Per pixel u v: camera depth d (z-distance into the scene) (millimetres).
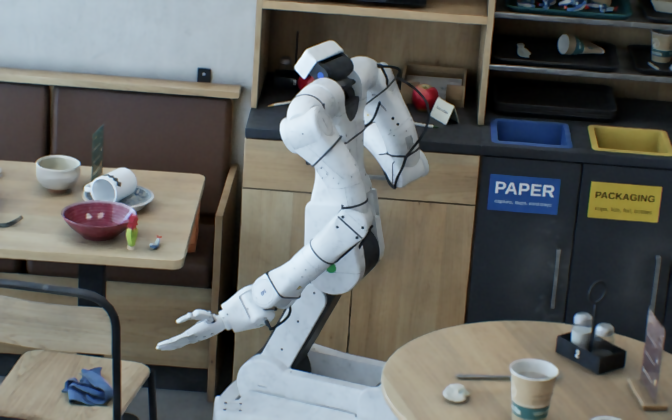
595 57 5970
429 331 5854
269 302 5031
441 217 5727
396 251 5771
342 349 5889
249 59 6197
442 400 3768
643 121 5944
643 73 5847
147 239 5347
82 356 5296
